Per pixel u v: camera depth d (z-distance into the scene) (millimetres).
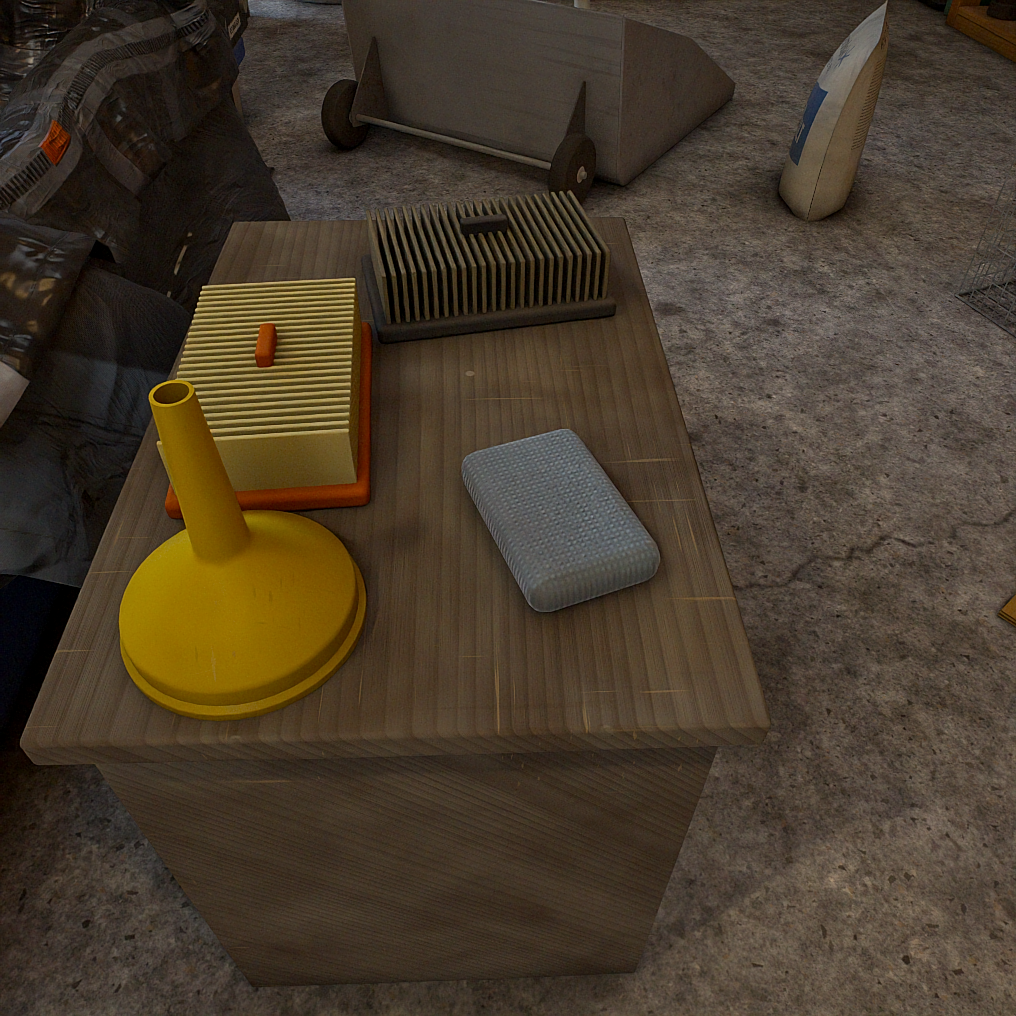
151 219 814
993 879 662
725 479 991
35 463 509
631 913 524
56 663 353
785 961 619
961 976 611
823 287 1304
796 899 651
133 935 627
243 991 601
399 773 384
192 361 433
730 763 733
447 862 457
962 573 890
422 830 428
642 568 373
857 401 1100
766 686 789
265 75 1972
